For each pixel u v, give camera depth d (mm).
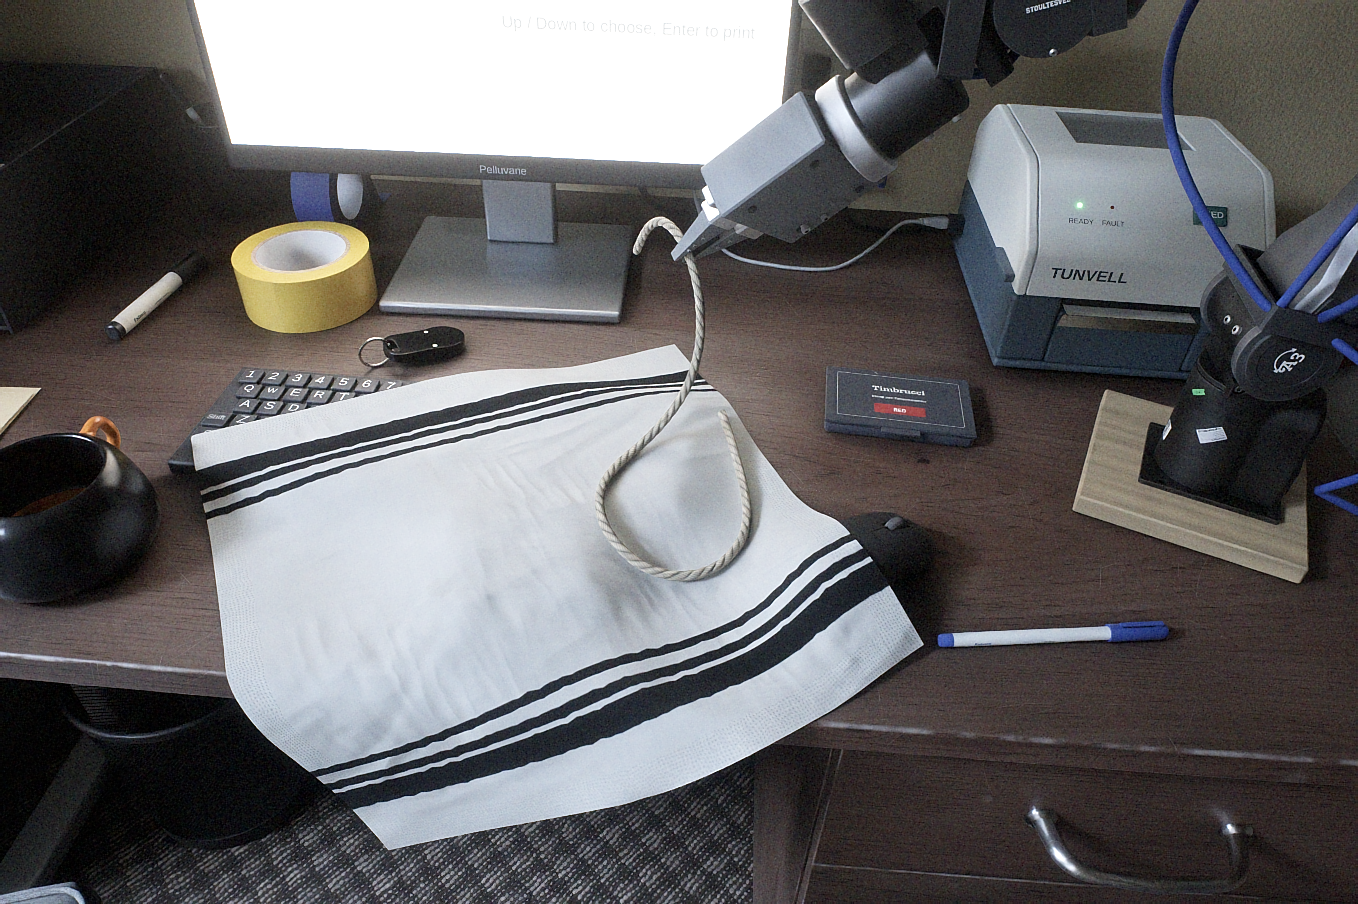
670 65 773
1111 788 591
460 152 827
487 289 871
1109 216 747
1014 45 507
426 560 599
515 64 777
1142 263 743
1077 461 726
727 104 792
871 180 574
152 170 989
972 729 535
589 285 883
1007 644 580
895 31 513
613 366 800
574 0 744
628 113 800
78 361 782
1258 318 574
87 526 566
